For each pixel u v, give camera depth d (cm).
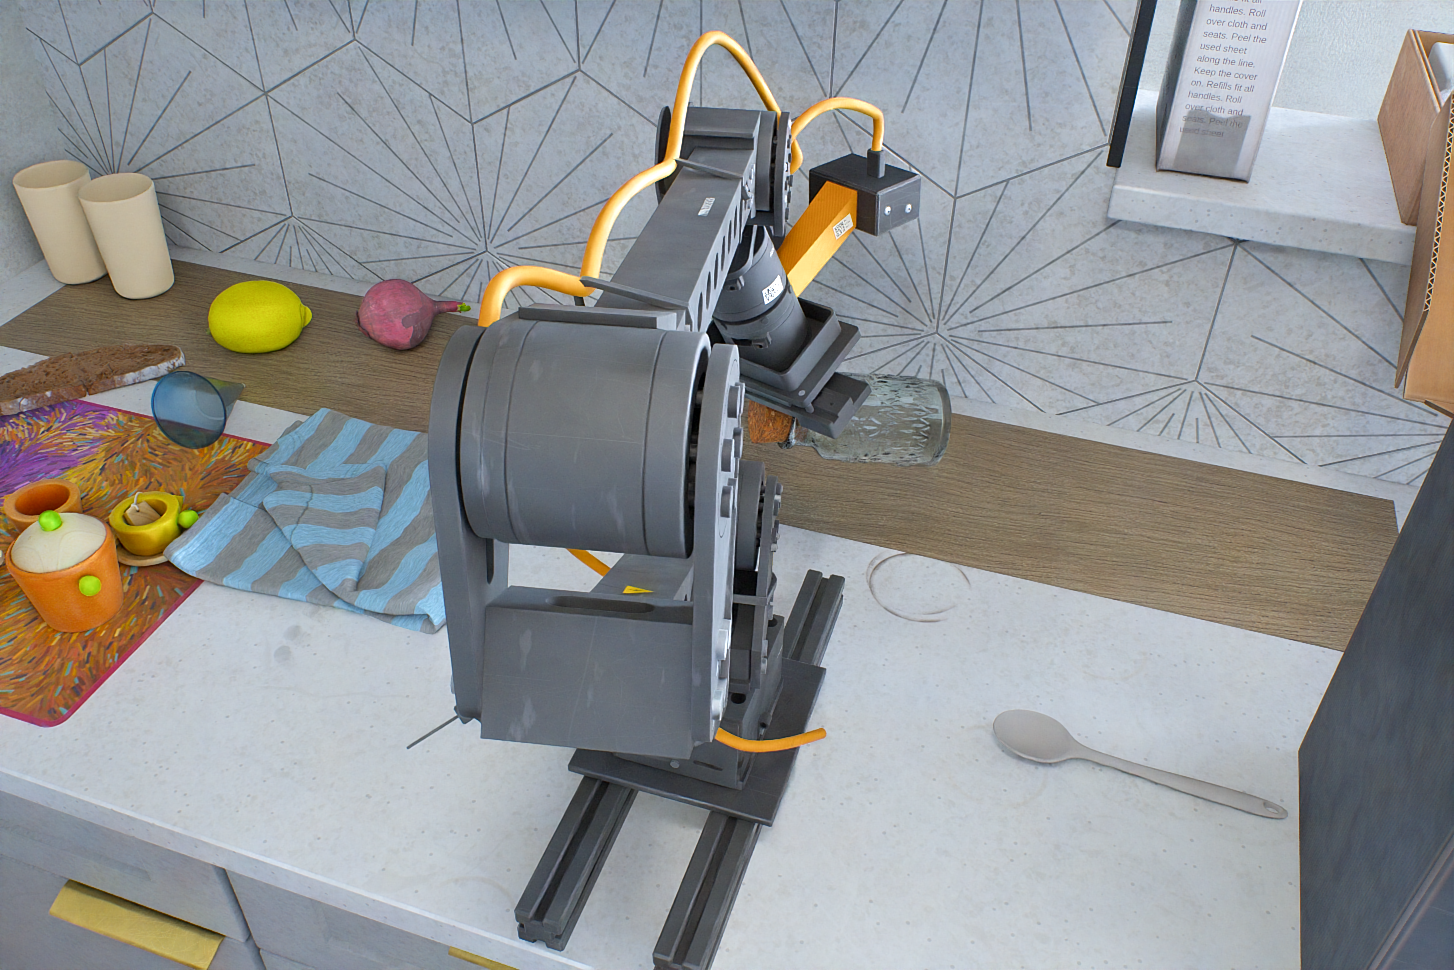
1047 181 104.5
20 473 107.7
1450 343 84.1
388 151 124.8
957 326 115.5
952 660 91.9
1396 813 61.9
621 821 79.0
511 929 73.6
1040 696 89.2
